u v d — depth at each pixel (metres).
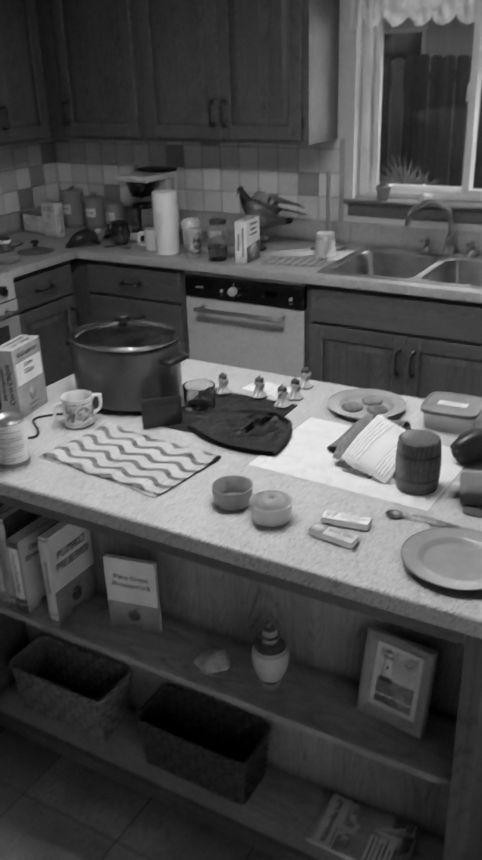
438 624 1.357
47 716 2.225
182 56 3.629
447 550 1.490
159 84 3.739
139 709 2.034
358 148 3.775
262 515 1.576
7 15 3.730
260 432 1.934
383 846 1.818
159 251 3.794
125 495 1.723
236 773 1.895
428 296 3.156
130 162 4.356
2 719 2.233
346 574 1.439
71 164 4.556
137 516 1.643
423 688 1.617
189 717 2.113
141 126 3.892
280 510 1.569
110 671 2.217
